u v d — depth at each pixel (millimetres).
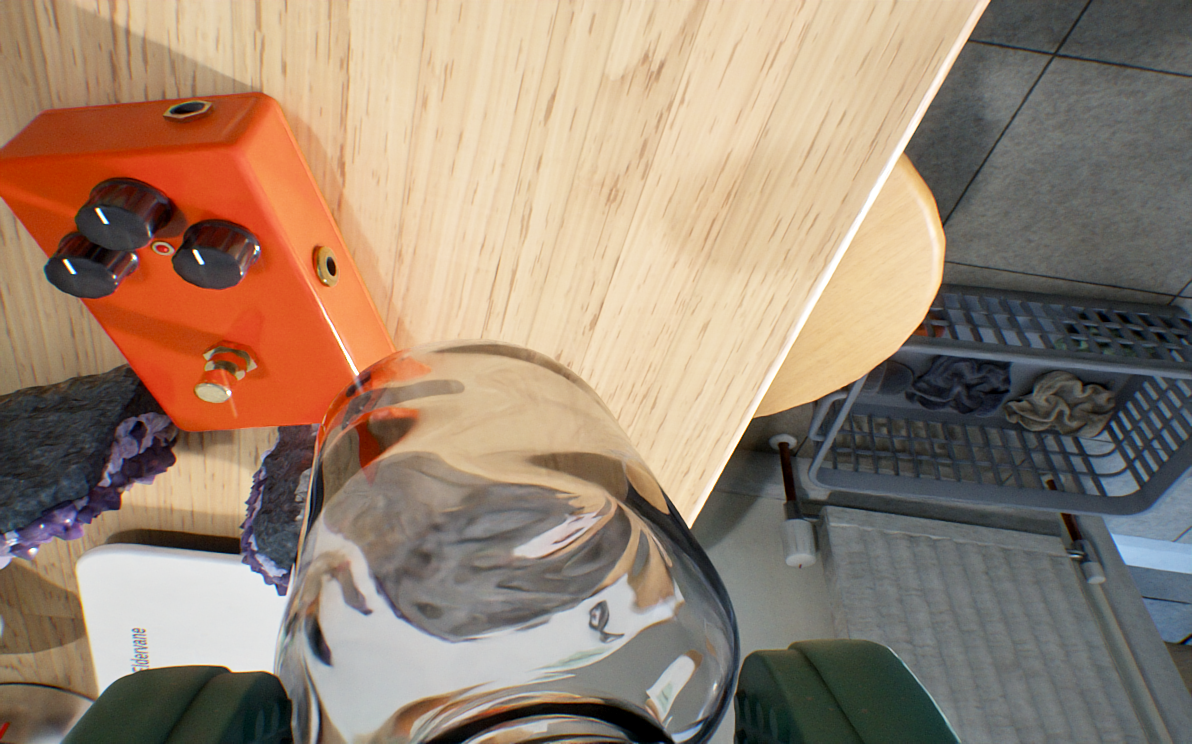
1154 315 1416
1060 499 1513
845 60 262
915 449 1700
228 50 265
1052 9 1147
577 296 323
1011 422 1606
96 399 338
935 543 1552
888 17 254
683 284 318
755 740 84
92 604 434
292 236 273
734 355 340
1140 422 1523
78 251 261
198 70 270
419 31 259
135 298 286
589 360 344
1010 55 1186
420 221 303
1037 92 1219
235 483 399
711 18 255
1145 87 1213
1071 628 1463
